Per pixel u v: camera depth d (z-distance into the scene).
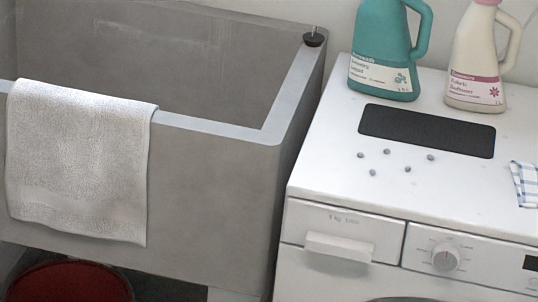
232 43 2.454
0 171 2.172
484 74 2.183
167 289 2.916
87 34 2.528
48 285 2.670
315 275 2.034
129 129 2.040
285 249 2.020
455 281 1.970
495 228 1.897
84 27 2.521
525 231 1.894
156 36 2.489
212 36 2.457
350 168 2.014
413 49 2.210
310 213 1.964
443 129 2.156
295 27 2.420
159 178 2.093
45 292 2.672
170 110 2.579
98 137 2.062
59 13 2.517
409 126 2.154
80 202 2.139
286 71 2.458
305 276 2.041
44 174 2.143
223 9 2.465
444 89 2.251
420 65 2.440
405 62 2.202
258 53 2.452
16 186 2.165
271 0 2.444
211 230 2.126
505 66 2.198
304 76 2.233
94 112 2.044
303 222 1.977
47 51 2.575
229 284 2.182
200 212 2.111
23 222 2.224
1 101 2.088
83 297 2.704
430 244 1.938
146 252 2.190
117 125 2.046
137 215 2.136
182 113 2.575
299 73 2.242
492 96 2.207
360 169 2.014
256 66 2.469
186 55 2.496
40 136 2.101
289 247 2.016
